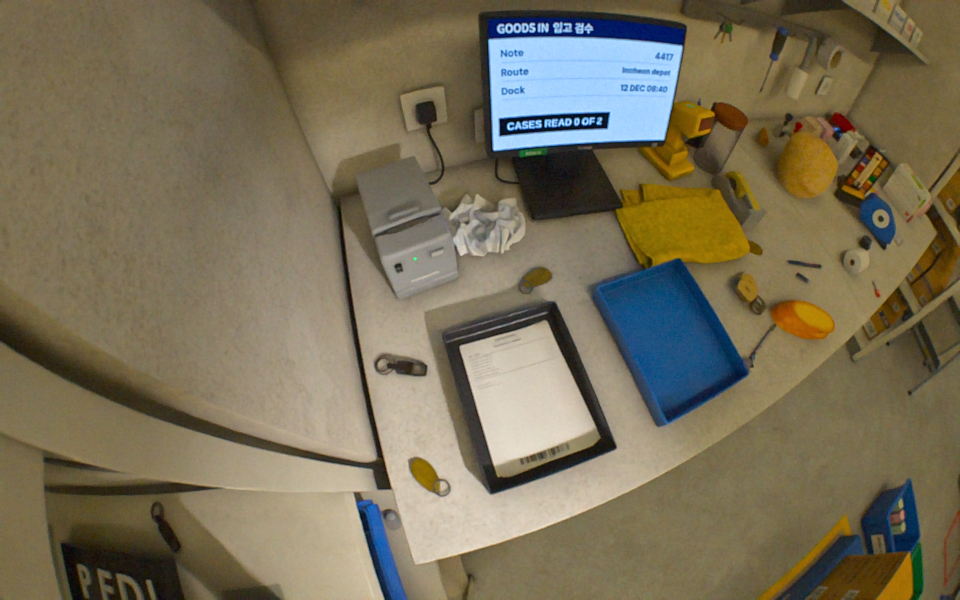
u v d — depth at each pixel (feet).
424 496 1.515
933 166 2.074
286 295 1.200
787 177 2.416
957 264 2.915
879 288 1.916
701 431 1.585
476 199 2.298
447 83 2.041
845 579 1.926
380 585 2.062
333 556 1.128
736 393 1.666
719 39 2.118
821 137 2.903
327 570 1.095
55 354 0.305
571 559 3.497
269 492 1.255
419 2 1.555
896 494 2.491
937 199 2.185
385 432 1.679
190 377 0.557
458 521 1.451
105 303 0.375
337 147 2.172
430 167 2.578
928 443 3.018
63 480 0.962
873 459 3.339
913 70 1.826
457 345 1.894
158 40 0.539
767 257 2.120
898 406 3.672
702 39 2.107
